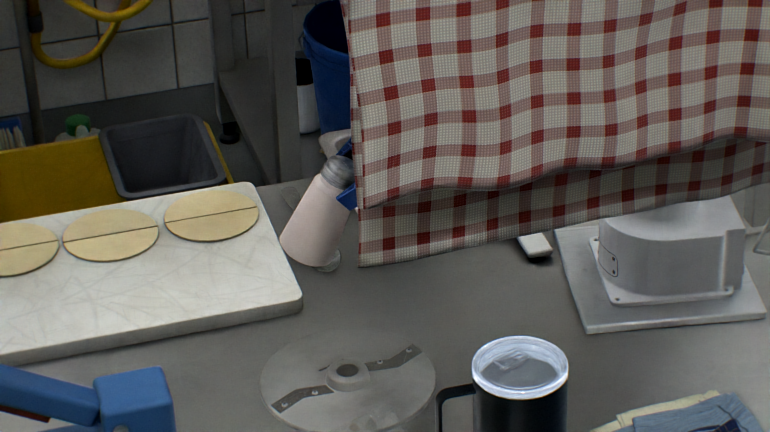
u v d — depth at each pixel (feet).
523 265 7.246
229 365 6.792
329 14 12.535
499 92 5.714
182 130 12.276
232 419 6.546
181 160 12.335
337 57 11.919
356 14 5.468
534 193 6.114
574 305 7.028
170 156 12.310
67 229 7.404
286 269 7.161
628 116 5.902
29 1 12.901
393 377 6.676
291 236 6.649
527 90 5.768
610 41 5.753
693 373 6.681
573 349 6.812
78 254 7.262
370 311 7.033
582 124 5.865
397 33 5.532
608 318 6.897
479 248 7.347
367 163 5.712
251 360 6.813
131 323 6.911
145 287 7.092
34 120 12.962
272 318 7.015
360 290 7.143
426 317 6.993
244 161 13.736
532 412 5.997
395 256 6.077
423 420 6.513
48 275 7.173
